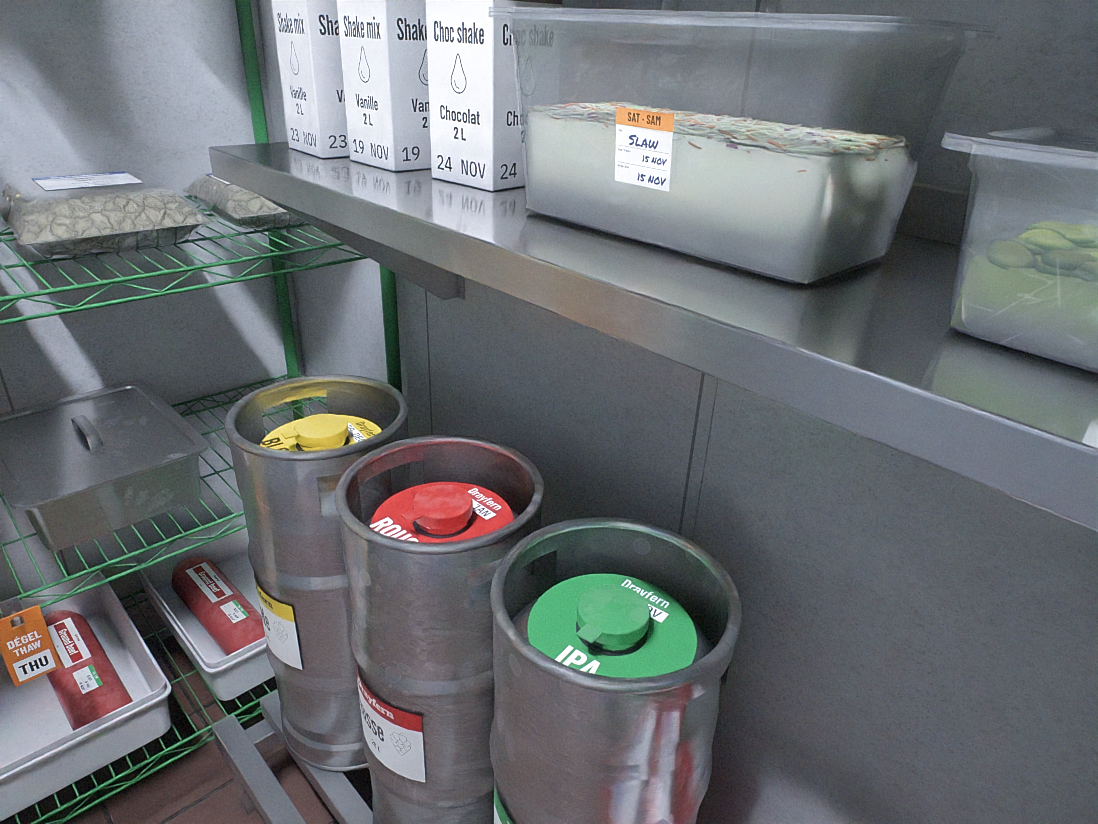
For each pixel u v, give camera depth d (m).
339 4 0.752
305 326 1.596
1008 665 0.678
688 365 0.437
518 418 1.124
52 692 1.329
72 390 1.355
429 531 0.849
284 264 1.516
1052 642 0.643
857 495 0.740
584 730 0.633
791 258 0.471
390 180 0.733
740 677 0.939
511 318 1.064
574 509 1.089
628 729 0.626
